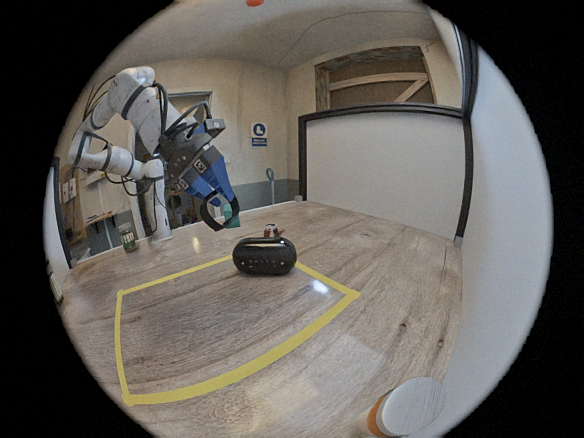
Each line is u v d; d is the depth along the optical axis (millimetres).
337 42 919
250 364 191
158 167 501
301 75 1520
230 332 247
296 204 1097
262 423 95
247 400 129
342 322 274
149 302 265
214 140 1433
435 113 444
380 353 197
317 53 1183
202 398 112
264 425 92
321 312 301
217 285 367
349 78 1335
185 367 155
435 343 177
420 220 667
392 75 971
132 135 820
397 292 330
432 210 610
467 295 219
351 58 1094
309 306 318
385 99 1176
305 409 122
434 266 400
